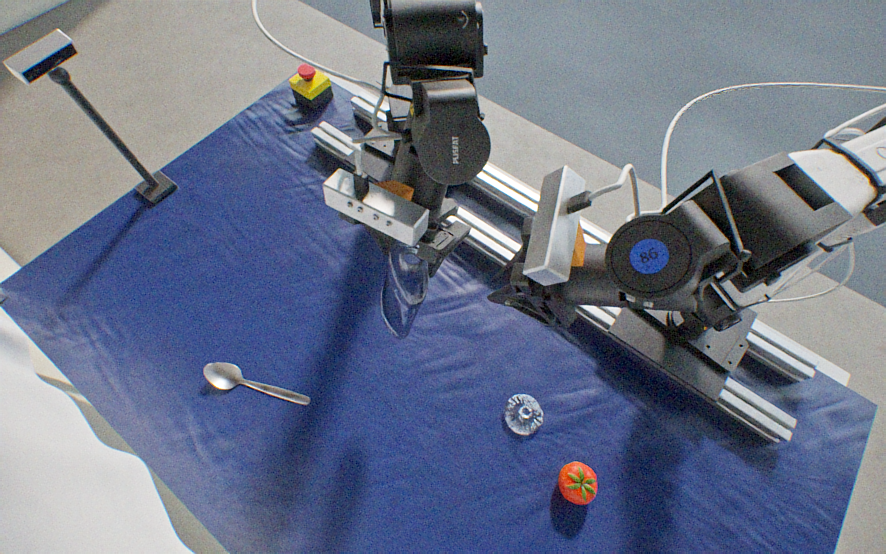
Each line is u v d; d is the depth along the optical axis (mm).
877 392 1562
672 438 718
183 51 2317
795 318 1688
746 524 663
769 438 710
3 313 1105
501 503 669
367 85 380
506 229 899
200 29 2404
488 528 653
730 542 652
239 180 941
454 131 326
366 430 713
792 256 305
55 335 775
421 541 644
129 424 709
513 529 654
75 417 691
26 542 410
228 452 693
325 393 739
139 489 631
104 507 544
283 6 2515
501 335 793
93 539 488
